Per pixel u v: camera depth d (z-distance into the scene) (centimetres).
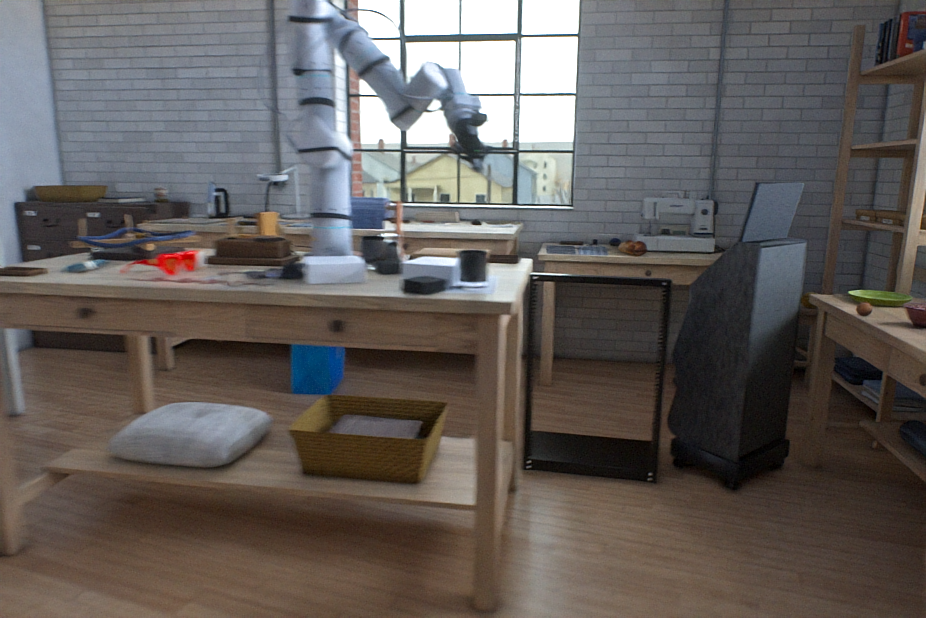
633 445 269.1
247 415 228.2
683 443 254.9
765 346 236.9
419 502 191.6
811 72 359.9
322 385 339.5
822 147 366.5
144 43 416.1
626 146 382.8
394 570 190.4
